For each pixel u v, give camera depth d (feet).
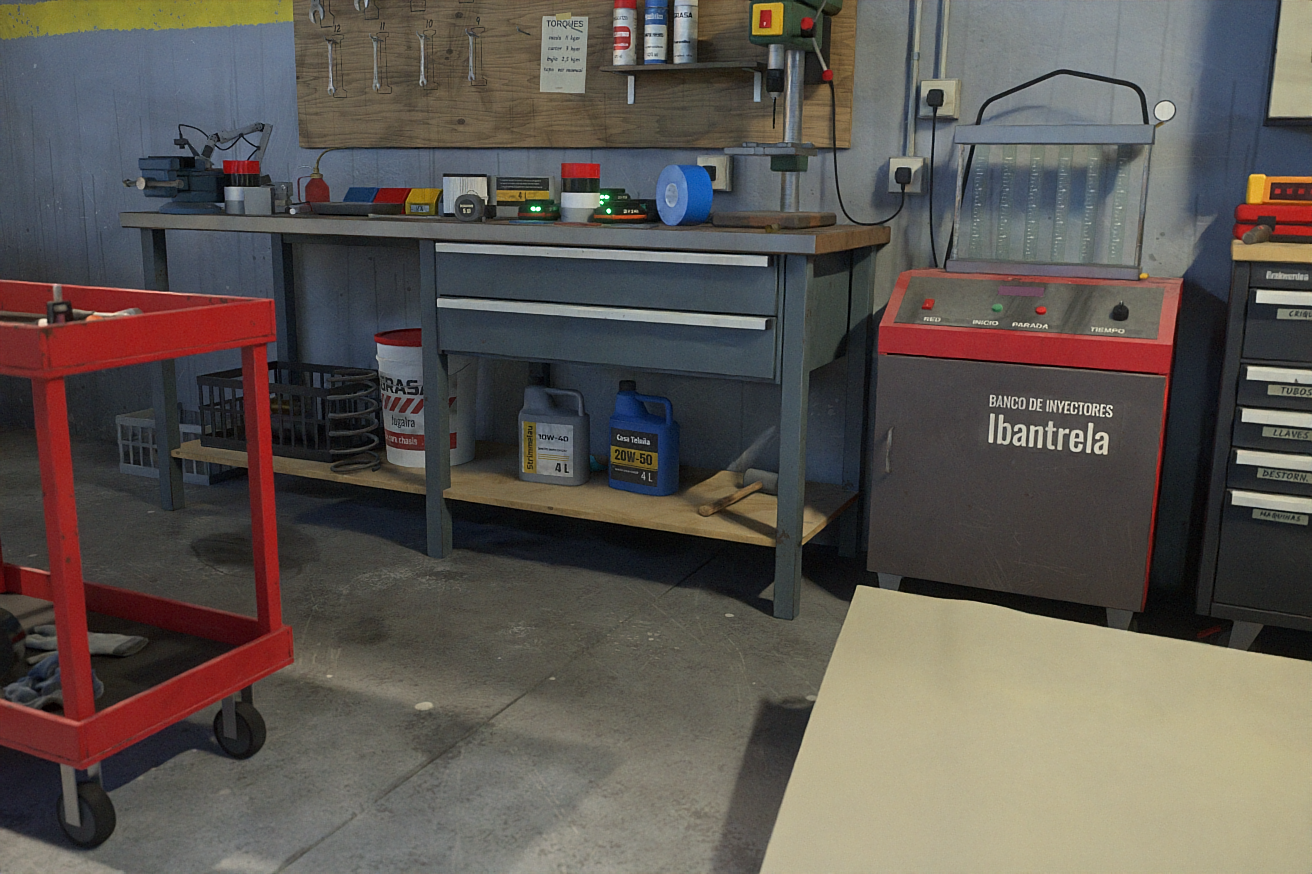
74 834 5.912
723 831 6.155
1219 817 4.884
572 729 7.273
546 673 8.091
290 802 6.379
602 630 8.876
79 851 5.886
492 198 11.081
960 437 8.731
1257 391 7.758
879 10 9.933
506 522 11.622
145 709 5.867
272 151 12.985
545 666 8.207
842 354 10.221
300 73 12.538
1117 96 9.276
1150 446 8.174
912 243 10.175
